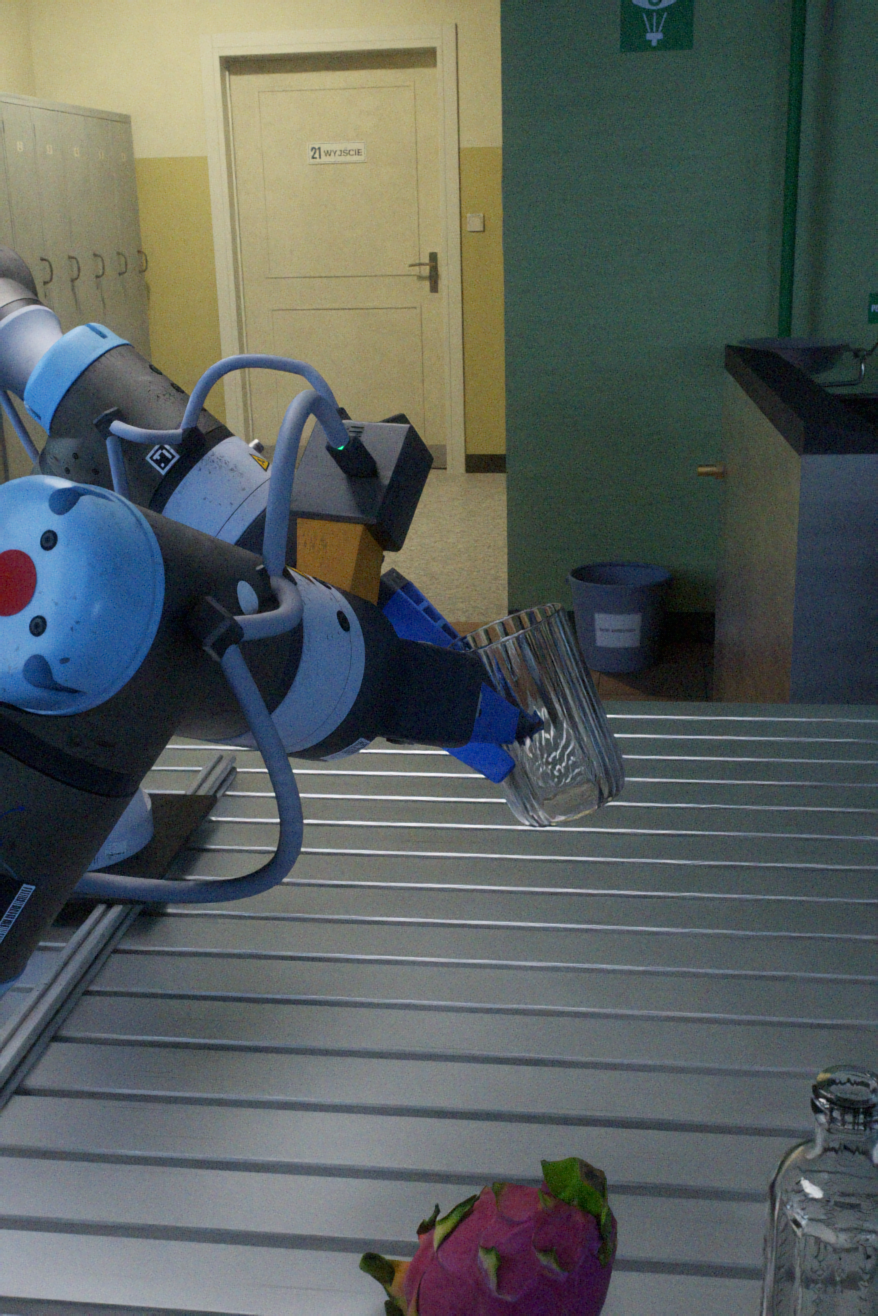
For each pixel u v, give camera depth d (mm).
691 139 3929
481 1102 778
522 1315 546
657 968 911
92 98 7033
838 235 3952
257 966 925
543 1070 805
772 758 1253
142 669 377
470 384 7204
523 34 3907
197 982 908
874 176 3894
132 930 977
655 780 1214
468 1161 729
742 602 2647
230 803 1186
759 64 3849
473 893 1018
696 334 4085
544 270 4089
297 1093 790
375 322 7296
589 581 4249
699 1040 830
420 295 7224
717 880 1028
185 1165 741
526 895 1013
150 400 712
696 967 911
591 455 4232
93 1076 810
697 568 4291
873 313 3750
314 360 7399
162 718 397
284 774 408
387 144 7024
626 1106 771
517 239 4073
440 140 6856
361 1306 634
